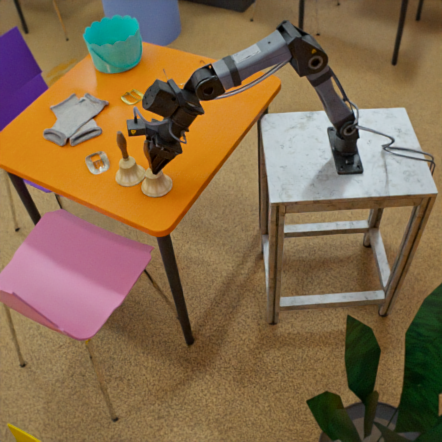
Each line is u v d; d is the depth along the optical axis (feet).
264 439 5.430
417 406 3.669
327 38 10.039
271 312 6.022
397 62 9.425
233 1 10.739
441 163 7.739
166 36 10.088
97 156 4.803
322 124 5.066
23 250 5.394
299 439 5.398
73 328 4.766
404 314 6.224
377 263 6.227
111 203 4.427
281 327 6.259
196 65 5.590
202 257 6.980
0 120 6.272
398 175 4.586
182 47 10.147
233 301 6.532
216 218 7.374
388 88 8.943
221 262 6.909
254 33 10.297
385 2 10.885
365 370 3.506
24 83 6.418
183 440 5.484
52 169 4.745
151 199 4.421
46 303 4.997
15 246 7.321
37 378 6.036
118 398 5.832
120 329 6.392
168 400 5.785
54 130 4.994
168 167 4.642
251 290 6.612
